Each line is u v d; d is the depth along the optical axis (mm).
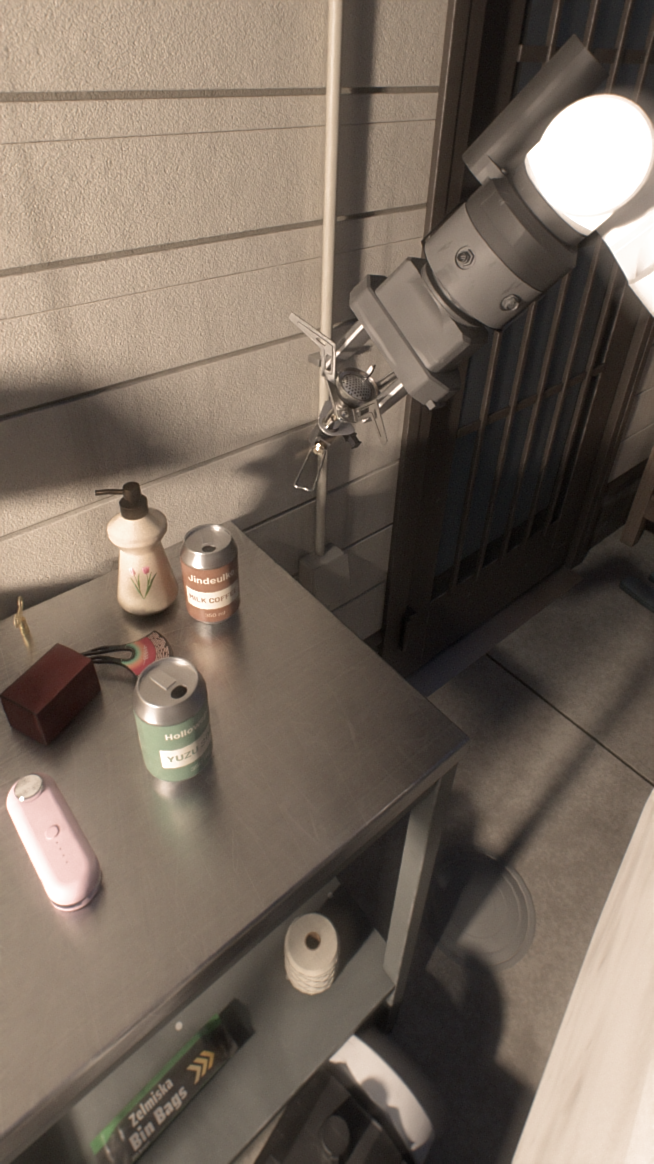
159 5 624
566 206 390
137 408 804
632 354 1677
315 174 821
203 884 540
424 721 677
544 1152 90
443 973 1158
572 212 390
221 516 980
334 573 1151
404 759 640
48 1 567
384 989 955
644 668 1746
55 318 691
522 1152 116
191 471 904
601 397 1700
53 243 657
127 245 706
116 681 710
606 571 2071
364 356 1028
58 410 739
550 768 1495
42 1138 817
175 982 483
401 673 1658
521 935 1210
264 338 884
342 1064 906
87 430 774
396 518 1279
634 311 1602
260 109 736
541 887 1282
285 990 951
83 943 503
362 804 601
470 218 446
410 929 868
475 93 950
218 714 678
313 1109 853
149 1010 470
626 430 1883
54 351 706
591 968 130
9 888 534
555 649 1794
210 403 873
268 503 1035
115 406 783
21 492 754
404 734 663
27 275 655
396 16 795
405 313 503
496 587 1808
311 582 1136
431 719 679
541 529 1842
